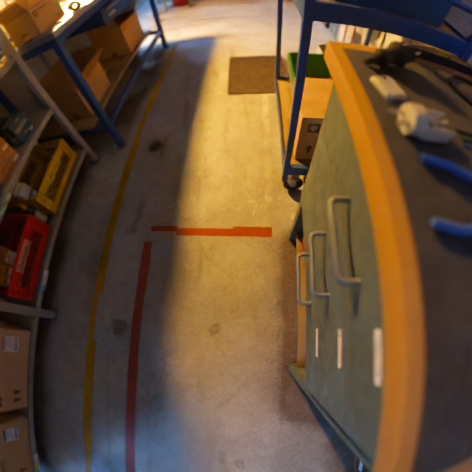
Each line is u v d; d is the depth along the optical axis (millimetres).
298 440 779
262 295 1030
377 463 136
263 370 912
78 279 1131
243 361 933
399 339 161
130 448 802
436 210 187
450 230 171
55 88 1029
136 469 757
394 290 179
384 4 371
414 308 161
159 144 1411
